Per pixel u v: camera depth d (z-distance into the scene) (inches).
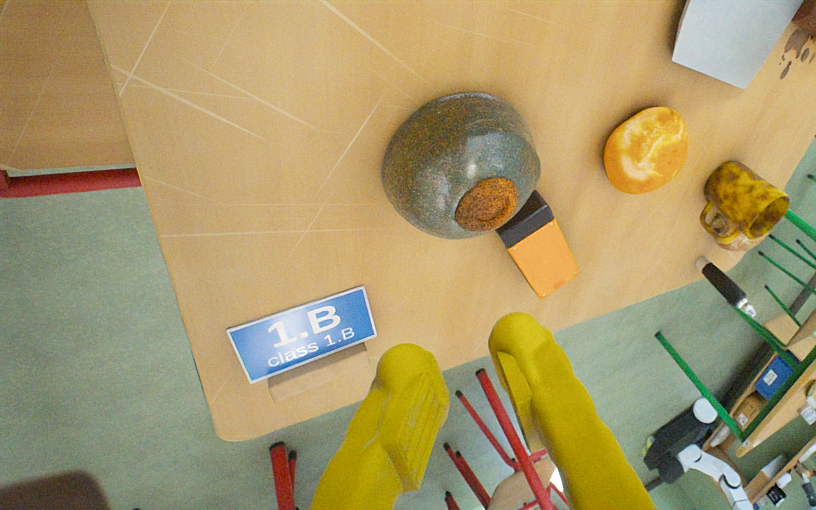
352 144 13.77
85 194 32.53
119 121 18.89
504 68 15.01
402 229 16.64
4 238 31.54
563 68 16.27
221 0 10.21
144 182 11.49
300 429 59.52
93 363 39.93
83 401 41.48
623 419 131.59
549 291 21.97
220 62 10.86
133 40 9.83
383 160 14.20
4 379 36.83
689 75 20.09
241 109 11.67
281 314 15.86
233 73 11.13
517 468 67.83
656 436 164.58
